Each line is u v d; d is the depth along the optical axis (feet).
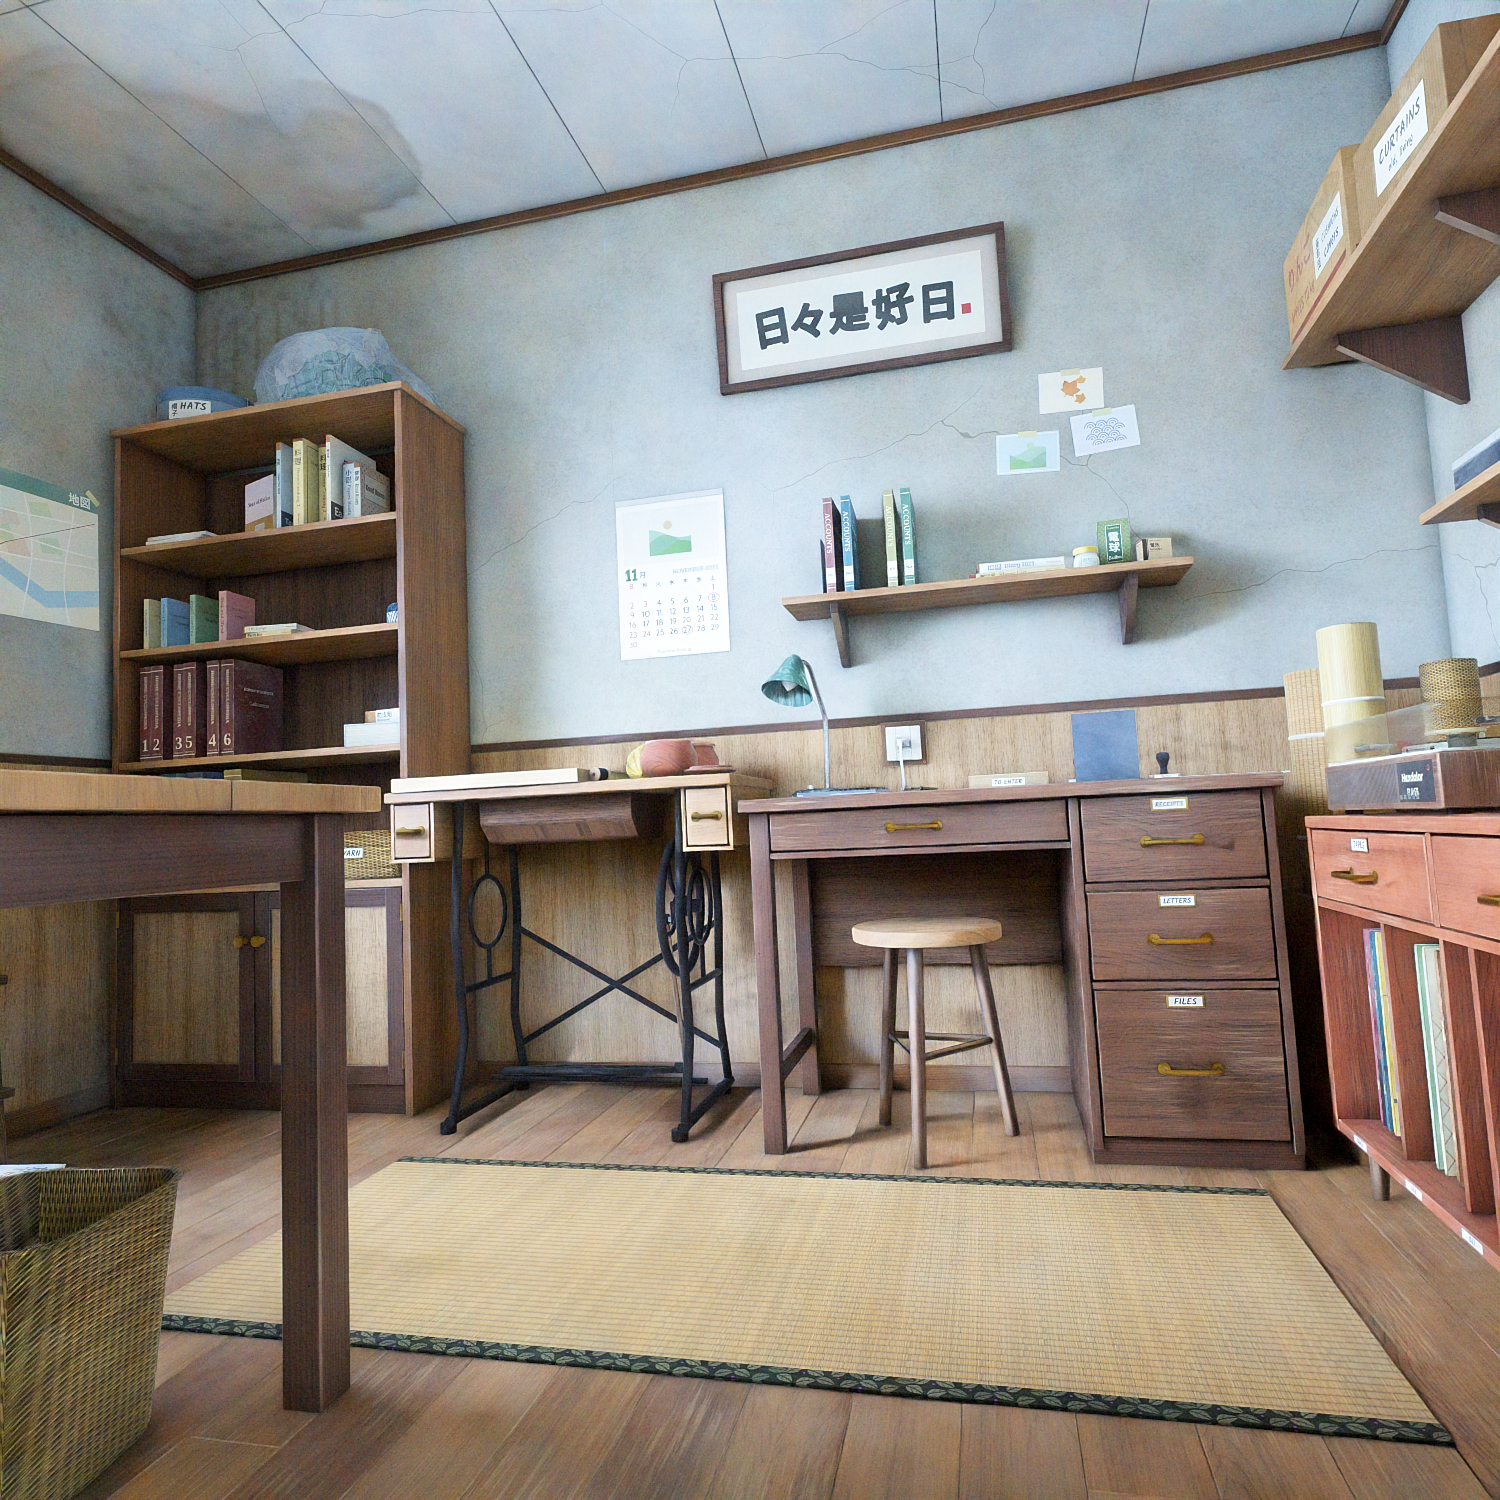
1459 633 6.737
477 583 8.734
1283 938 5.582
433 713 8.058
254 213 8.702
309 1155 3.677
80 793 2.677
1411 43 6.859
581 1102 7.607
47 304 8.118
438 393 8.969
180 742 8.384
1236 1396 3.423
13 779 2.495
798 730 7.928
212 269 9.510
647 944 8.108
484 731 8.614
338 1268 3.729
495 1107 7.578
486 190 8.539
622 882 8.199
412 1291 4.518
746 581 8.134
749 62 7.246
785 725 7.954
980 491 7.724
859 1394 3.565
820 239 8.191
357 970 7.644
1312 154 7.311
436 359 9.000
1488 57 4.205
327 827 3.834
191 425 8.378
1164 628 7.324
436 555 8.264
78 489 8.289
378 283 9.209
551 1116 7.267
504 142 7.960
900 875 7.571
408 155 8.058
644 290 8.546
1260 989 5.610
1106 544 7.158
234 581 9.306
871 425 7.973
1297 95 7.366
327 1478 3.233
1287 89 7.386
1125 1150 5.731
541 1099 7.750
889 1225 5.001
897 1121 6.758
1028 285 7.748
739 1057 7.856
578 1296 4.392
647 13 6.768
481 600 8.712
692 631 8.204
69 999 7.896
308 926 3.747
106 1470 3.330
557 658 8.495
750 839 6.370
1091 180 7.689
